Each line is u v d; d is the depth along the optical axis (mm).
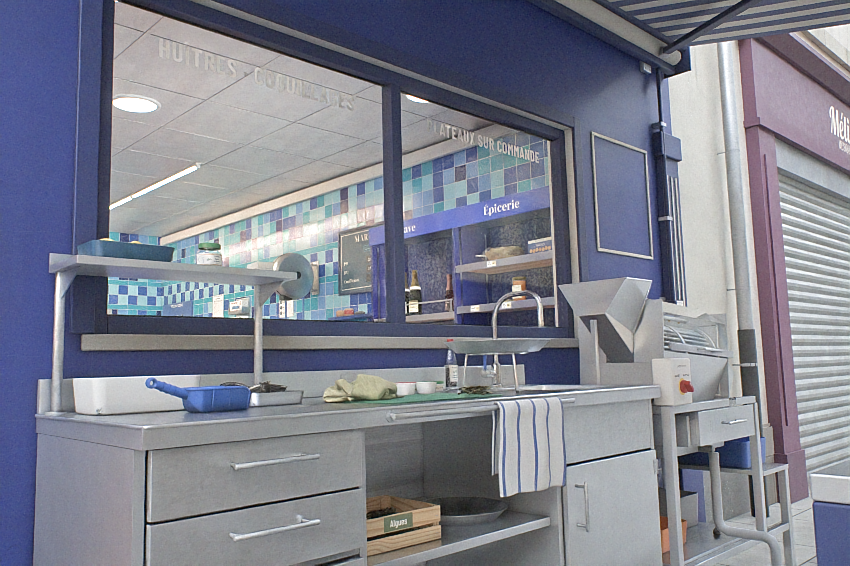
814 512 652
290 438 1540
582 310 2916
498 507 2280
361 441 1694
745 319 4470
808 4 3343
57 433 1643
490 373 2793
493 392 2329
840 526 636
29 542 1732
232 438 1424
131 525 1314
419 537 1913
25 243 1792
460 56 3018
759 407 4406
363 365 2495
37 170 1829
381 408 1689
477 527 2086
